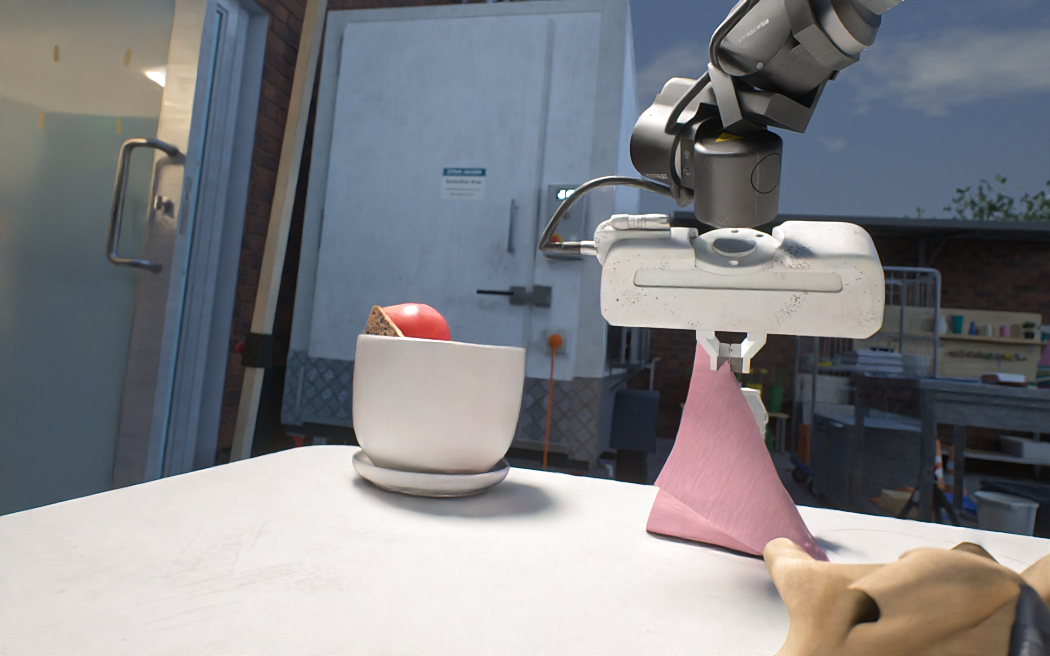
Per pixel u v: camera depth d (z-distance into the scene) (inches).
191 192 66.53
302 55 51.81
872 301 16.39
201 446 114.53
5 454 65.93
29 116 69.38
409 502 21.06
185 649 10.41
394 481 21.49
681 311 18.52
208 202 112.34
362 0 155.89
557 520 20.37
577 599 13.94
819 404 252.62
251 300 121.05
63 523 16.08
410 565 15.17
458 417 21.49
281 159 50.95
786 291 17.17
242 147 118.88
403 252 112.49
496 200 109.43
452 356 21.46
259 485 21.64
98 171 67.50
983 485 136.41
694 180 16.81
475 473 22.84
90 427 64.83
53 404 65.67
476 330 107.93
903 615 7.97
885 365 181.49
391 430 21.53
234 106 118.00
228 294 116.40
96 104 68.31
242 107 119.77
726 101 15.79
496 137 110.59
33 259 67.63
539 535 18.54
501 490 23.98
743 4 14.86
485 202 109.86
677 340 287.64
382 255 113.38
